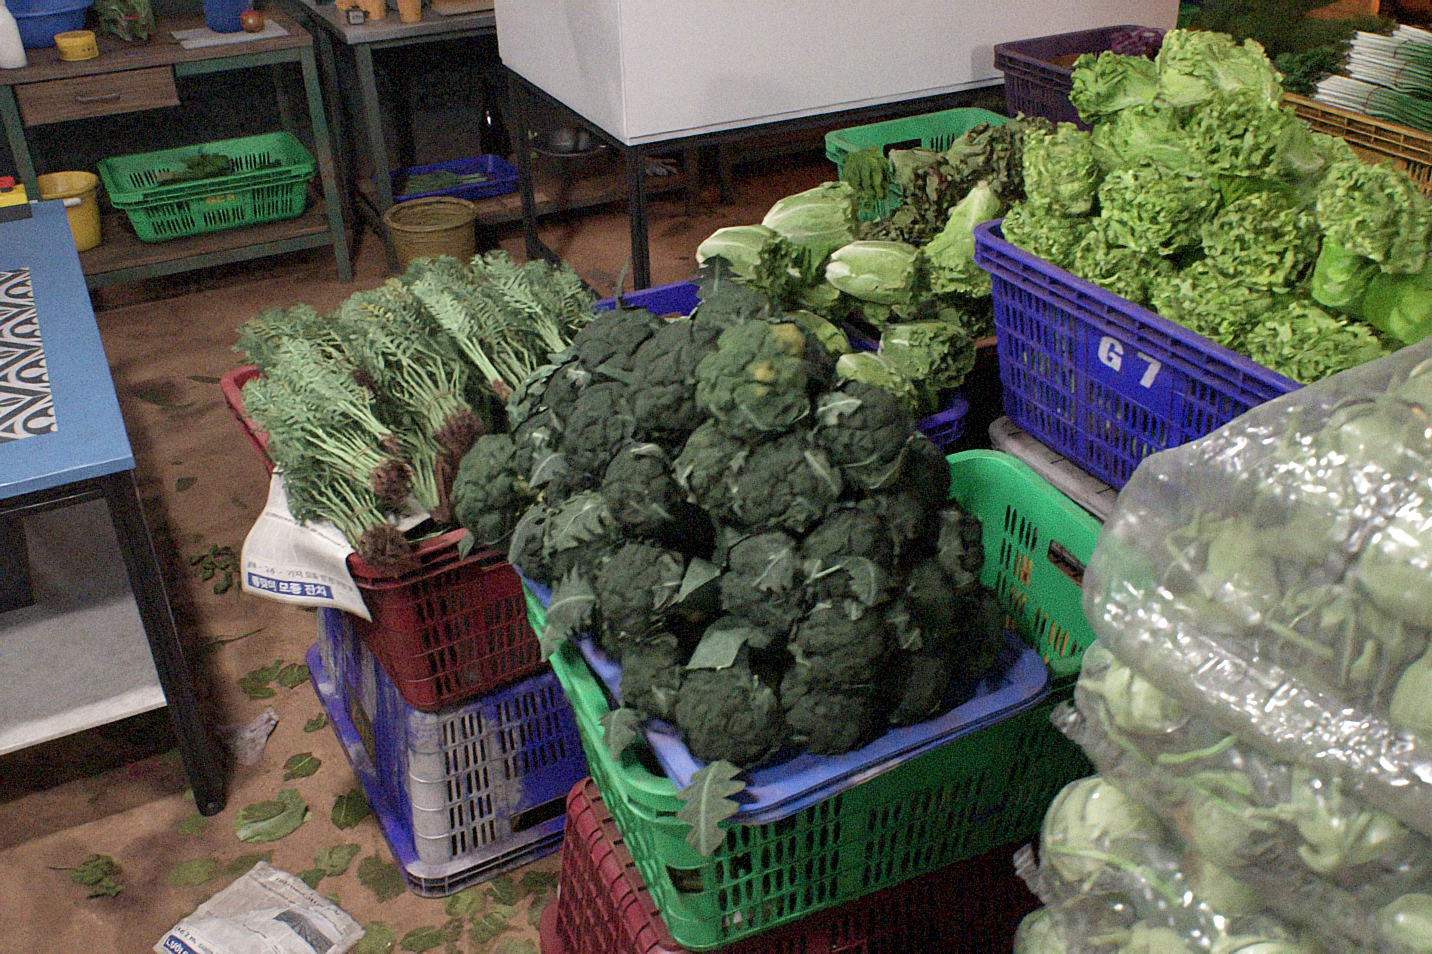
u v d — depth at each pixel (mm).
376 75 4658
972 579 1366
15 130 3717
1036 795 1634
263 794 2348
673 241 4608
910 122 3313
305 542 1857
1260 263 1701
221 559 2988
